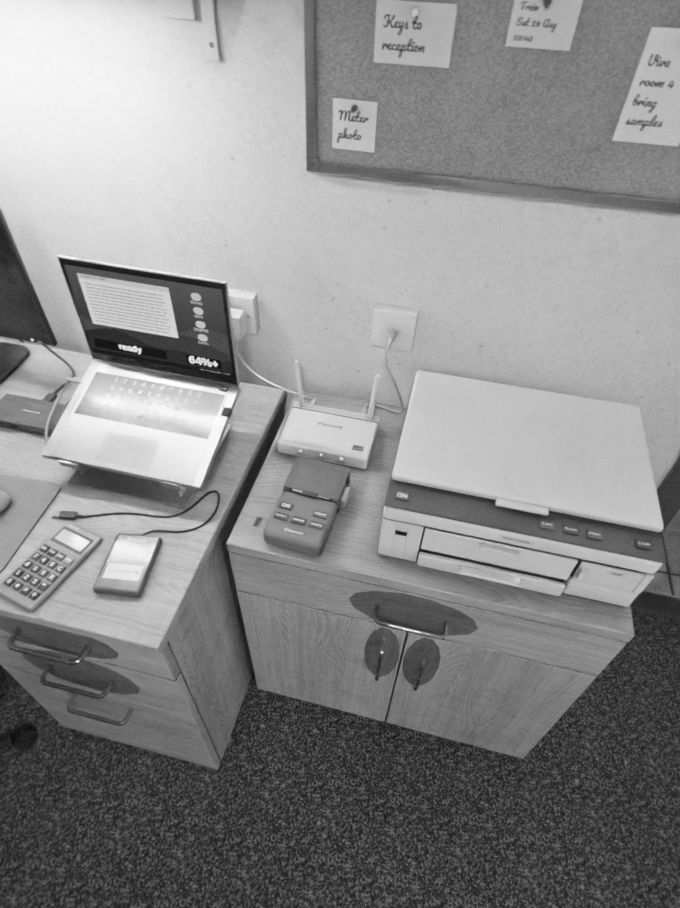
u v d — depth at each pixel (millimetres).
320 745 1438
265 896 1230
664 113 784
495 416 999
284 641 1238
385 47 805
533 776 1404
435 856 1287
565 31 748
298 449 1128
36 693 1242
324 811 1340
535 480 897
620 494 881
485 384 1061
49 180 1096
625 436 972
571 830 1329
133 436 1030
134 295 982
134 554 938
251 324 1192
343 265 1074
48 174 1087
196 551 962
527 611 924
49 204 1134
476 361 1156
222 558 1077
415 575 964
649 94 774
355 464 1119
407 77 825
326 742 1444
